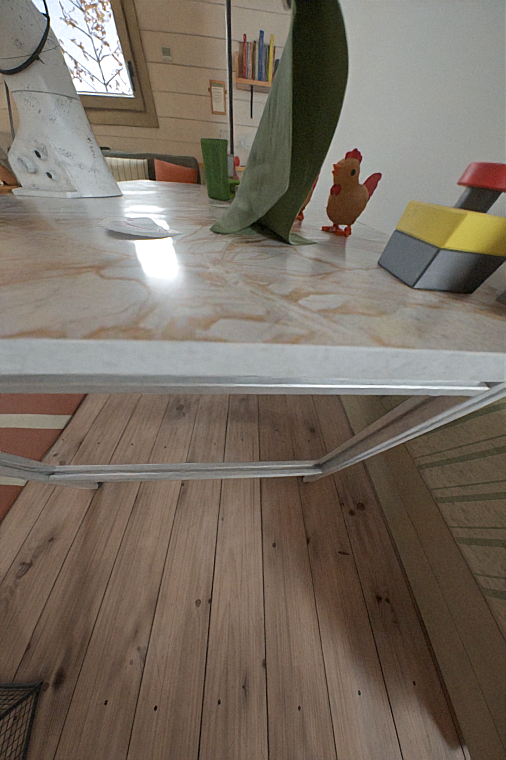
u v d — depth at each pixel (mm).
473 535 325
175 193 522
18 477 390
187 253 167
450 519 357
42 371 96
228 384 133
